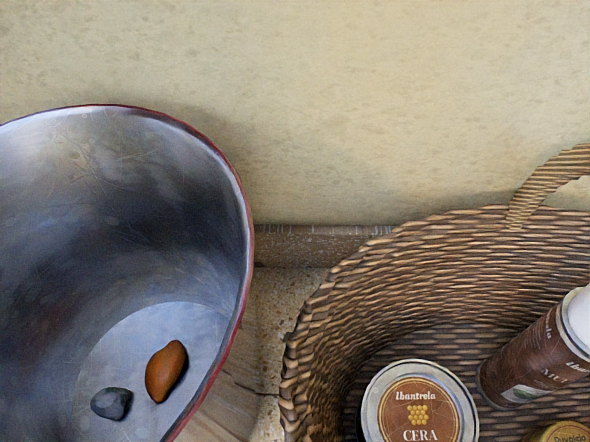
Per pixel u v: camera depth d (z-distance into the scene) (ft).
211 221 0.950
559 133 1.006
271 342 1.387
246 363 0.697
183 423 0.420
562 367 0.840
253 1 0.762
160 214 1.074
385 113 0.986
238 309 0.516
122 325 1.418
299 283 1.539
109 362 1.328
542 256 1.099
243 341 0.608
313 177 1.193
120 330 1.406
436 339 1.355
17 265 0.990
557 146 1.046
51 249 1.058
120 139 0.878
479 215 1.024
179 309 1.460
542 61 0.836
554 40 0.790
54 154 0.889
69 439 1.126
